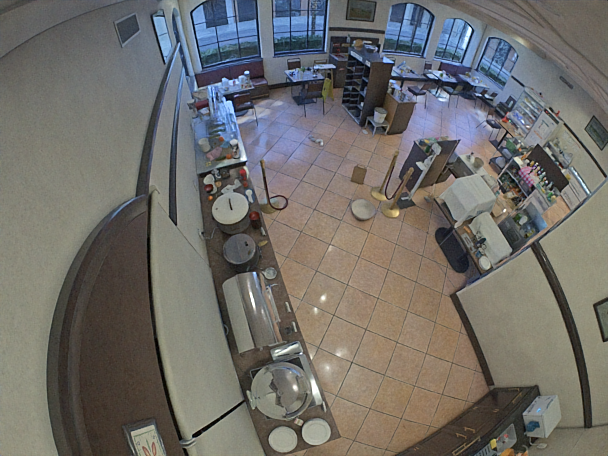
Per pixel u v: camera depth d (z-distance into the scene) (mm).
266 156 4199
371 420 2187
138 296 784
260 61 4748
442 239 3369
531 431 1033
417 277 3095
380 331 2737
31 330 259
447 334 2679
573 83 2612
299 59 5044
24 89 244
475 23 4383
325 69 5034
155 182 1347
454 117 5392
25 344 225
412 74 5101
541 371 1406
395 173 4069
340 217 3558
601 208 769
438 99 5882
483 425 1497
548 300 1402
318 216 3559
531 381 1525
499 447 1231
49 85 354
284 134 4538
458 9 2301
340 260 3212
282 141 4422
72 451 170
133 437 392
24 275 283
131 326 664
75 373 323
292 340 1958
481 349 2411
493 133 5253
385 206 3644
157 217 1144
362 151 4332
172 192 1621
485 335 2331
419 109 5387
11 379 144
